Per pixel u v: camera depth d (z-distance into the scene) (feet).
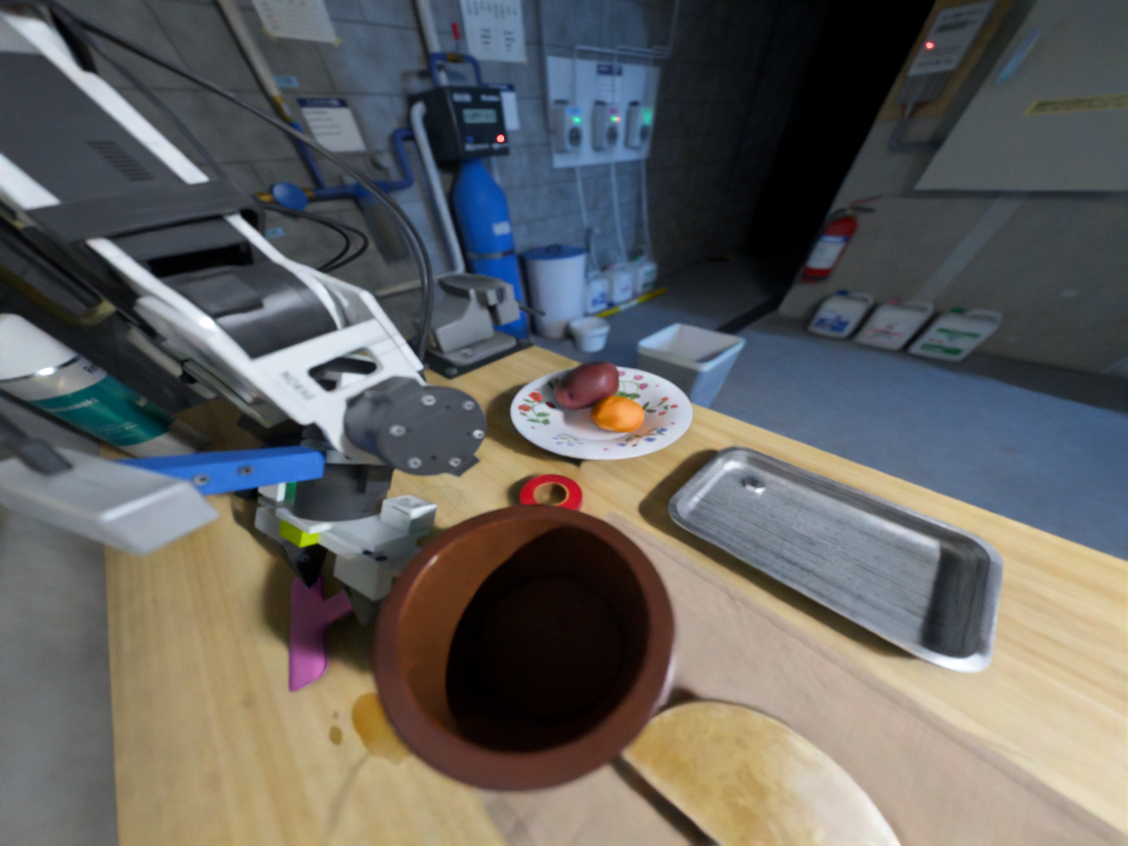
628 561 0.515
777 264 11.311
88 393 1.126
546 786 0.337
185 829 0.616
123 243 0.521
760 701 0.709
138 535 0.388
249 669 0.808
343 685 0.774
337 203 4.617
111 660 0.840
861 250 6.484
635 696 0.388
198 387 3.507
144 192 0.531
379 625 0.463
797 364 6.356
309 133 4.073
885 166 5.627
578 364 1.864
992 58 4.455
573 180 6.750
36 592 0.831
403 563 0.705
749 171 10.551
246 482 0.579
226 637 0.867
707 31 6.746
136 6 2.968
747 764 0.579
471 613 0.752
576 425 1.421
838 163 14.540
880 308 6.365
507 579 0.829
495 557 0.698
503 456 1.330
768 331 7.489
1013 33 4.264
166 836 0.611
